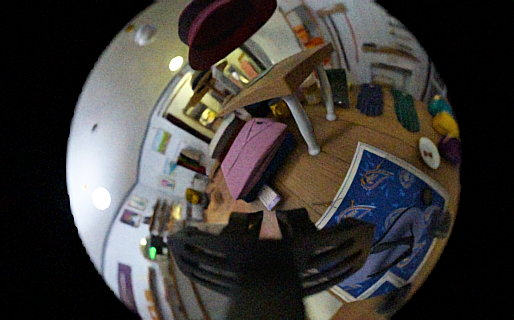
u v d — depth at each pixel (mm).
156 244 343
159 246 348
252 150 295
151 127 1215
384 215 77
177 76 624
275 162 307
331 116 245
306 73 74
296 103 131
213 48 98
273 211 278
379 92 112
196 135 1416
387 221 65
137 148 977
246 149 323
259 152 267
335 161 213
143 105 617
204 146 1520
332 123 252
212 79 395
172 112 1483
